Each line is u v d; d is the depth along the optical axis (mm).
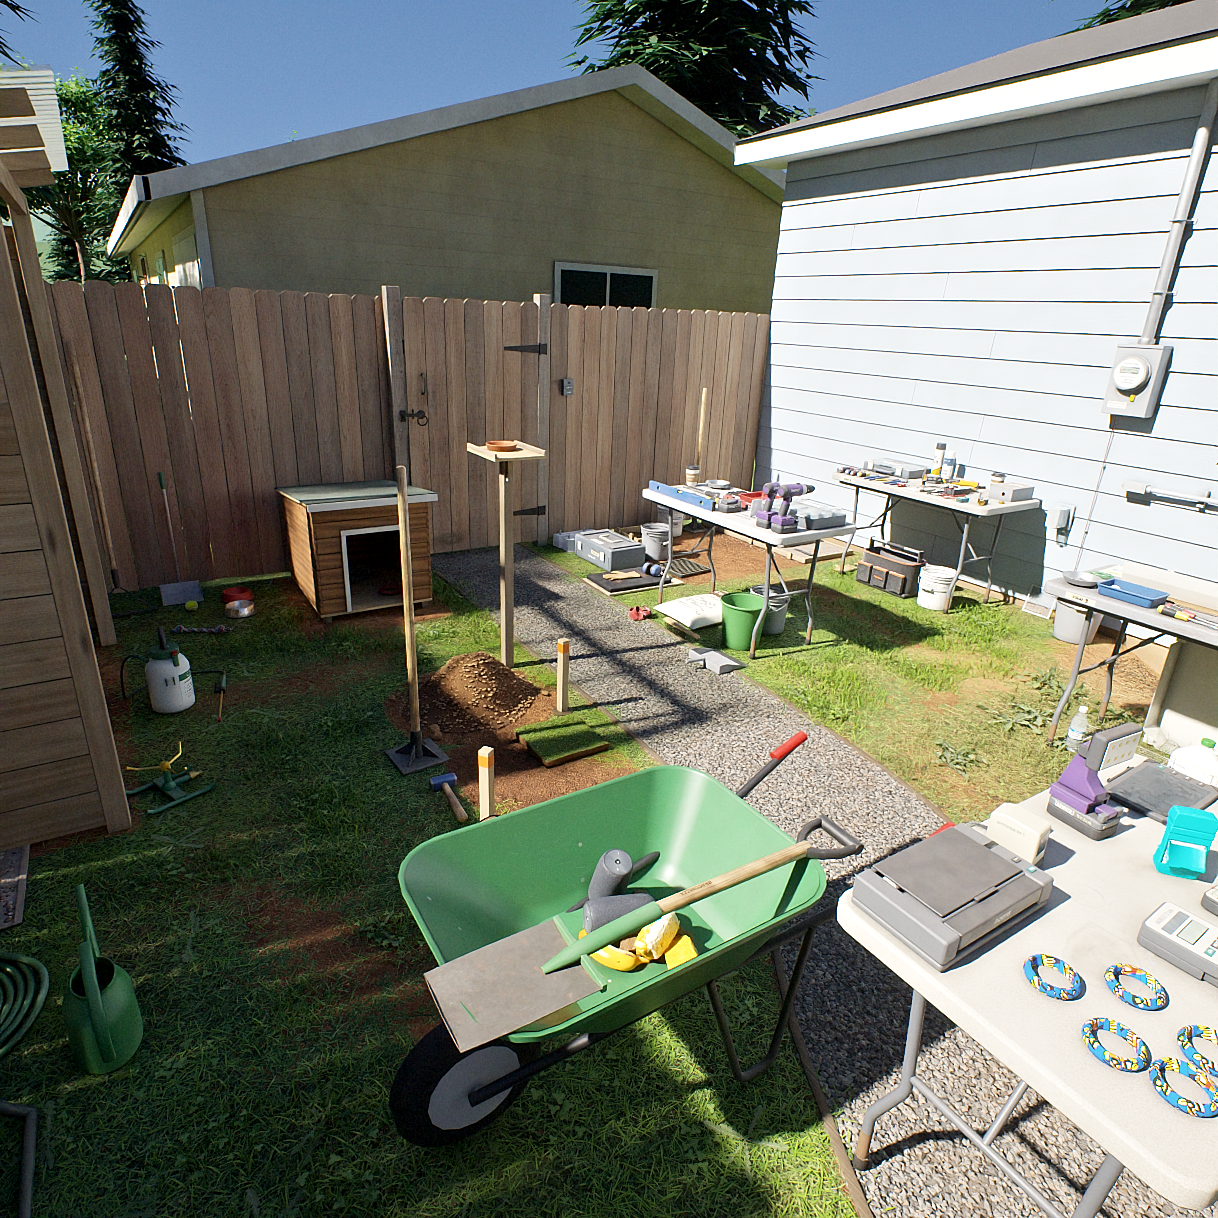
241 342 4592
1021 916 1369
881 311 5717
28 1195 1549
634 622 4652
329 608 4386
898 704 3768
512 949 1479
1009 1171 1352
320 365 4865
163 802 2812
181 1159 1607
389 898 2400
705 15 20504
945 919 1286
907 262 5472
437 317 5057
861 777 3142
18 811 2457
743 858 1909
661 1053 1931
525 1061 1705
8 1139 1675
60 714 2432
